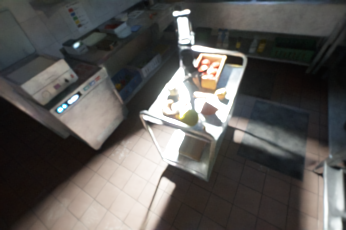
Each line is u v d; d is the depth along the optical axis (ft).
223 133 5.191
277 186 4.564
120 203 4.893
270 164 4.957
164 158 4.976
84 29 6.123
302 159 4.913
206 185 4.863
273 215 4.157
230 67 4.030
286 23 6.166
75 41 5.313
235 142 5.623
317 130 5.461
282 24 6.251
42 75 3.777
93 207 4.938
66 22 5.525
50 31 5.211
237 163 5.148
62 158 6.268
